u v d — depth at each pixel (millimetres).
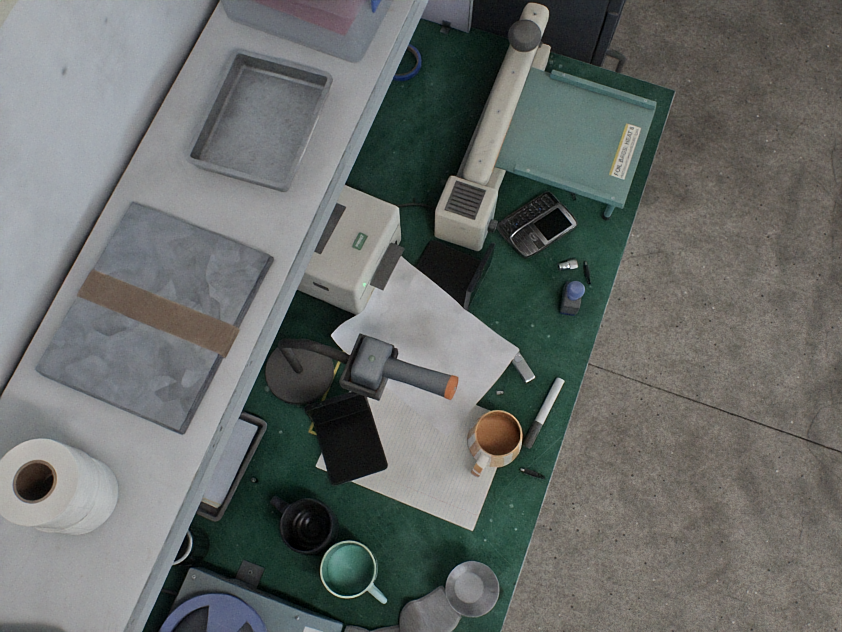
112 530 960
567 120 1577
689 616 2115
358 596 1372
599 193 1512
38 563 947
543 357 1507
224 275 1046
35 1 849
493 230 1522
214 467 1045
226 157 1114
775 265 2429
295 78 1151
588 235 1585
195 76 1158
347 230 1415
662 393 2302
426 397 1479
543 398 1482
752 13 2716
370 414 1460
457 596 1359
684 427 2272
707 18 2707
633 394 2300
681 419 2279
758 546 2172
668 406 2290
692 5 2723
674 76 2634
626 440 2259
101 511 935
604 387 2306
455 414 1470
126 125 1103
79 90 975
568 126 1573
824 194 2505
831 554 2167
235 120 1132
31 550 952
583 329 1525
